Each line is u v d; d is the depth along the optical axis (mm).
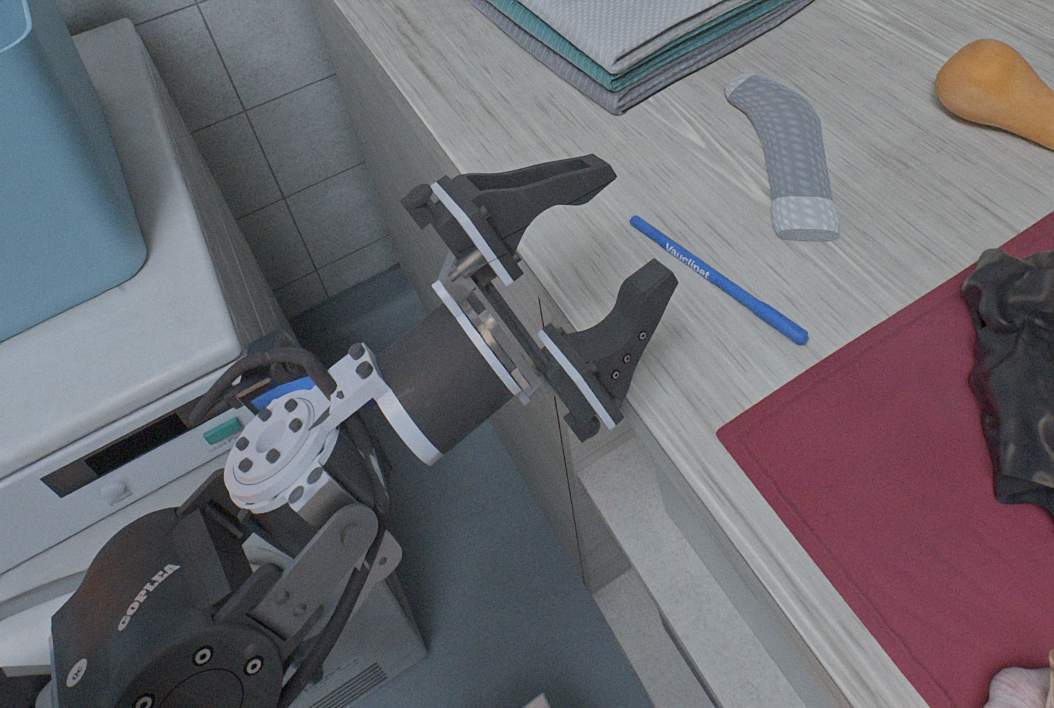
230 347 627
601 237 601
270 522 345
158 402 622
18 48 520
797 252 573
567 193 379
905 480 449
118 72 915
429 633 1208
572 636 1186
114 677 303
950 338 510
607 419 407
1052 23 733
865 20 764
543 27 732
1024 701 345
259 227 1375
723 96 705
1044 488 422
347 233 1487
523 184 390
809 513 442
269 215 1372
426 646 1196
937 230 575
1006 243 559
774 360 512
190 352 622
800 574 421
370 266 1566
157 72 1045
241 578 346
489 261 356
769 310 528
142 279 682
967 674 381
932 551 421
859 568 419
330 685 1055
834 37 750
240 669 318
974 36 730
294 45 1219
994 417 458
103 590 349
